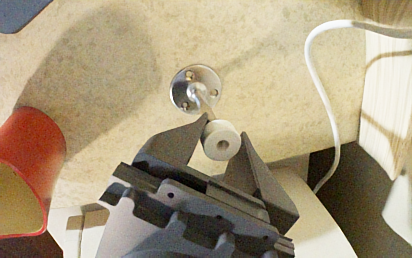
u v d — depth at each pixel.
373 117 0.275
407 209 0.254
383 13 0.202
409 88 0.196
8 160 0.141
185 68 0.230
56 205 0.275
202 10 0.212
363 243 0.358
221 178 0.384
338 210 0.450
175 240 0.094
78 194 0.274
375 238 0.320
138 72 0.226
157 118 0.250
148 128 0.254
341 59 0.261
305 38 0.242
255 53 0.239
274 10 0.224
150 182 0.098
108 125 0.244
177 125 0.259
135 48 0.216
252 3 0.217
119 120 0.243
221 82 0.246
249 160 0.144
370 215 0.345
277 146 0.298
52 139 0.210
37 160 0.175
